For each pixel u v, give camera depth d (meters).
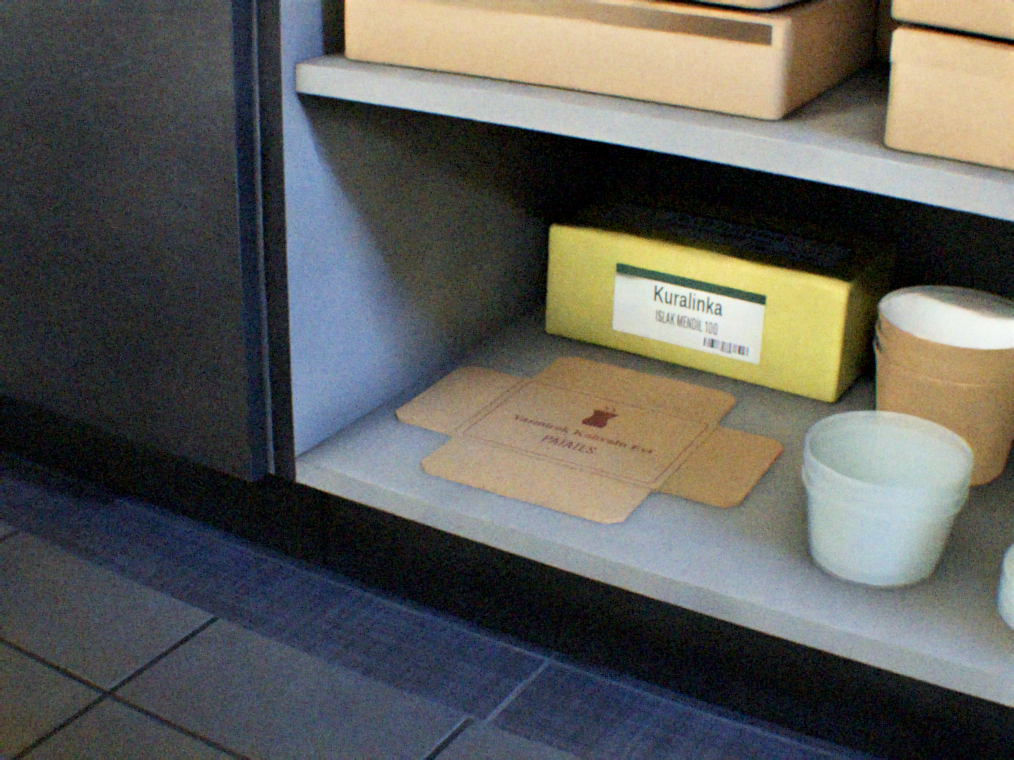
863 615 0.786
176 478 1.092
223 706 0.888
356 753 0.851
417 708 0.894
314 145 0.884
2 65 0.935
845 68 0.835
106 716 0.872
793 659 0.858
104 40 0.877
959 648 0.755
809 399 1.043
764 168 0.717
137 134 0.889
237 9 0.820
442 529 0.899
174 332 0.933
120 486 1.132
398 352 1.025
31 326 1.011
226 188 0.865
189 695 0.897
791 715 0.873
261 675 0.920
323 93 0.843
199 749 0.848
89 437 1.131
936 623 0.778
